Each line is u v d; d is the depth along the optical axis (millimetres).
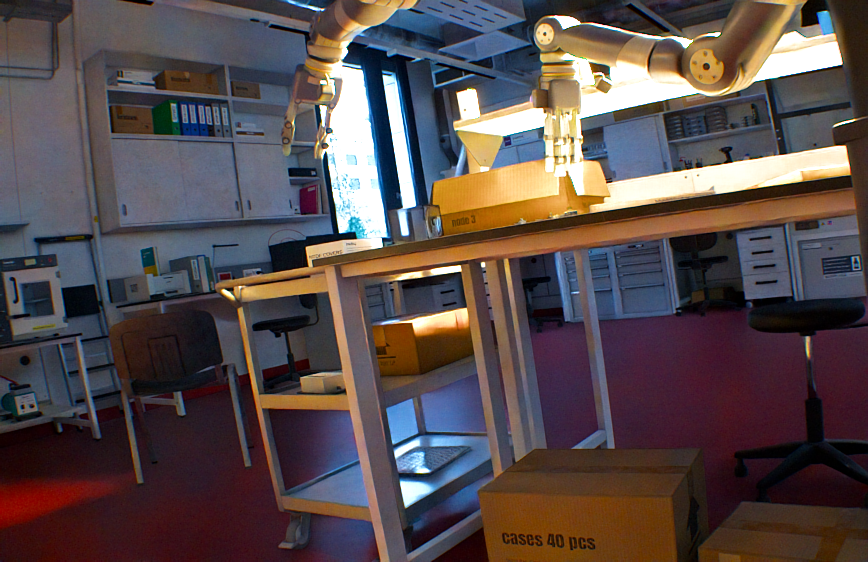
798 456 1838
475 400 3970
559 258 7338
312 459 3089
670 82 990
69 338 3979
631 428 2874
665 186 1591
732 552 1235
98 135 4774
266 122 6321
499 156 8195
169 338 2877
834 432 2312
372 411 1490
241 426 3076
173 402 4616
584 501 1400
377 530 1485
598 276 7107
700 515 1512
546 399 3721
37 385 4335
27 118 4462
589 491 1413
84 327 4747
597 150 7544
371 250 1336
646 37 1002
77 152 4789
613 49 1029
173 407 5119
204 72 5666
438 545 1623
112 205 4752
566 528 1429
